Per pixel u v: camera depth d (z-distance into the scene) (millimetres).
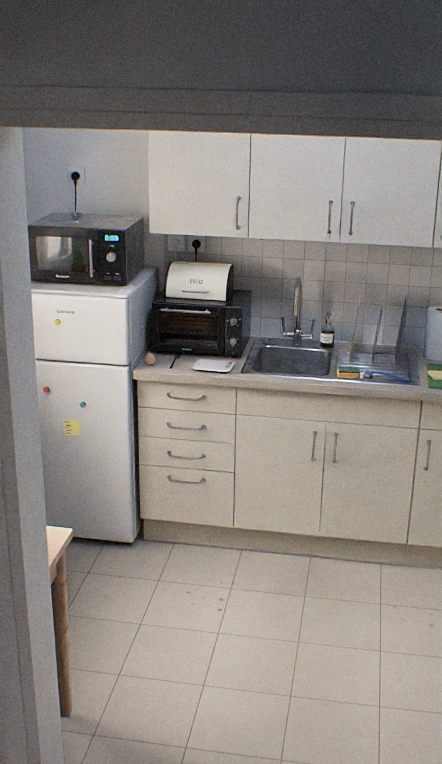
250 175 3831
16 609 2179
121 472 4088
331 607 3827
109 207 4313
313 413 3890
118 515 4172
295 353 4253
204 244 4275
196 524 4258
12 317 1949
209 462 4056
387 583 4005
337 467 3962
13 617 2182
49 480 4167
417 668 3450
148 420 4032
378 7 1580
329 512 4047
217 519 4154
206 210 3916
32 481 2146
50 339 3912
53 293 3863
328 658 3503
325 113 1648
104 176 4263
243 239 4253
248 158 3807
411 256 4151
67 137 4226
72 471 4129
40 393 4013
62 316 3864
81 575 4025
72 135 4218
